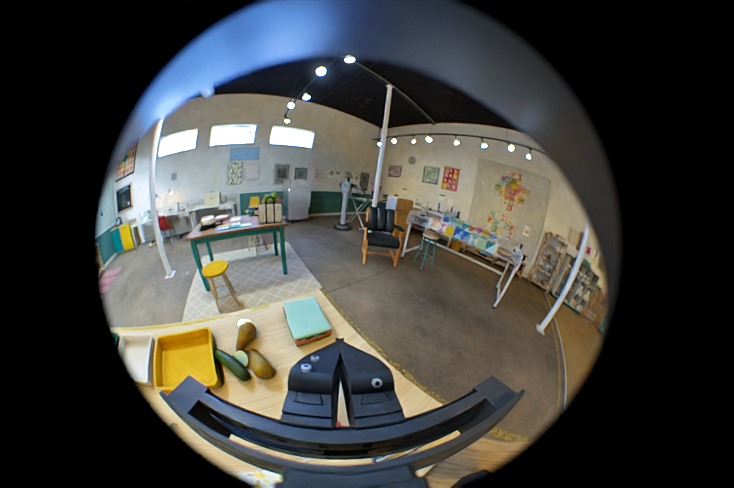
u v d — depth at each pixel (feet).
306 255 8.569
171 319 2.012
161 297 2.316
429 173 15.294
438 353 3.555
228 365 0.712
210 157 7.795
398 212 12.851
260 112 8.928
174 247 5.728
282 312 1.676
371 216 9.023
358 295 6.025
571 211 3.618
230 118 7.286
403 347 3.850
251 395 0.626
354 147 17.399
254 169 11.294
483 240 5.600
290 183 12.337
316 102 11.518
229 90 5.125
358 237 12.592
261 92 7.496
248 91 6.571
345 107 12.868
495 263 11.018
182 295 3.182
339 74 6.783
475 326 4.453
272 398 0.686
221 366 0.729
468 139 10.685
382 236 8.413
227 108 6.467
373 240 7.879
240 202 11.639
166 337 0.458
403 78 6.517
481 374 2.475
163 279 3.094
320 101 11.350
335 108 13.165
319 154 15.076
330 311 1.864
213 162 8.230
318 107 12.212
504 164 8.537
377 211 9.228
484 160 10.050
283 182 13.863
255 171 11.443
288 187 12.327
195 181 7.579
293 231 12.037
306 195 13.755
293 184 12.489
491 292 6.653
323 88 8.819
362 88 8.805
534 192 6.781
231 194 10.737
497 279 8.138
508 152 7.871
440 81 5.579
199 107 4.205
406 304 5.760
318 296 2.096
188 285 3.798
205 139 6.578
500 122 6.740
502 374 2.148
